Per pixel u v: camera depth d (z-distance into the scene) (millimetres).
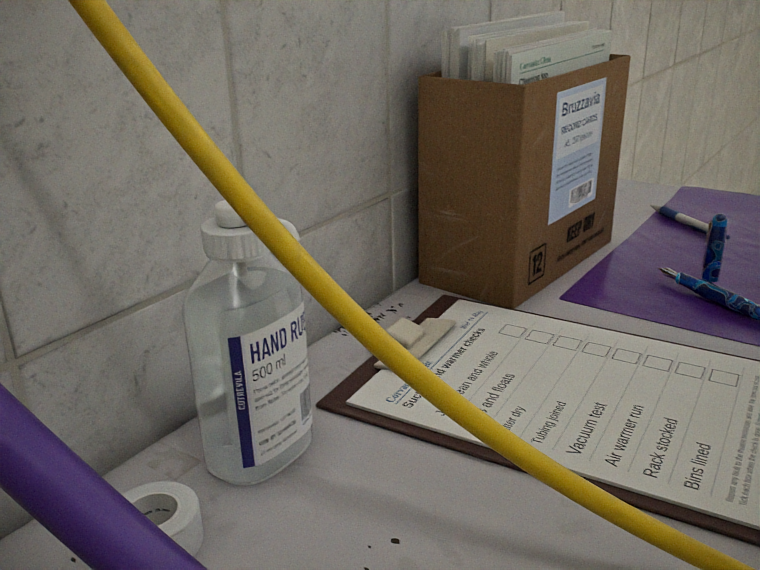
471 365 621
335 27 627
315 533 455
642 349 638
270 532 457
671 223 945
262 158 589
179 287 549
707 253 769
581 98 734
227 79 544
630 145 1378
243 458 483
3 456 218
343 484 496
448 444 527
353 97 668
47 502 219
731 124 2122
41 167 439
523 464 360
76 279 474
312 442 540
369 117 694
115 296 502
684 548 371
